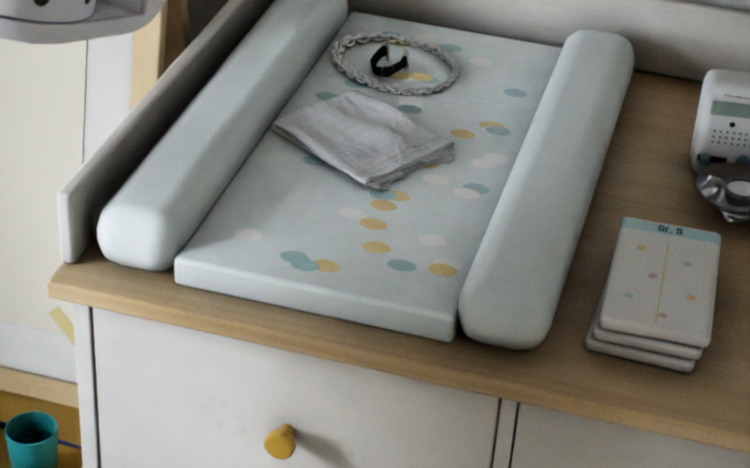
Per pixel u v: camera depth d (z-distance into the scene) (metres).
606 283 1.611
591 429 1.557
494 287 1.520
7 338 2.099
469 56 2.018
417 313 1.547
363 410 1.628
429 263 1.614
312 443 1.673
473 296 1.522
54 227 2.016
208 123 1.753
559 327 1.592
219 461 1.726
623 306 1.547
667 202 1.808
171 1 1.928
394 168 1.753
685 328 1.521
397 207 1.702
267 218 1.669
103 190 1.670
